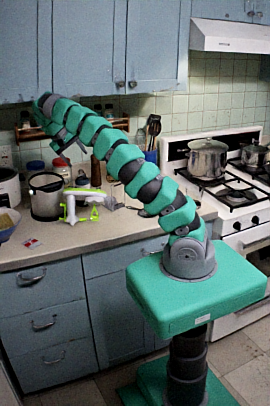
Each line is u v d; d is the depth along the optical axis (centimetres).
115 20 137.6
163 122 202.3
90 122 102.6
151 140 191.0
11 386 115.9
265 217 173.1
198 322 92.8
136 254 143.4
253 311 194.5
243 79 225.7
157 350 180.6
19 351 123.8
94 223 140.0
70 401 141.0
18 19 116.8
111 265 137.9
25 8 116.9
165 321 86.1
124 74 147.3
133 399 135.5
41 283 122.1
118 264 139.7
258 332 197.5
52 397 141.2
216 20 164.9
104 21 135.9
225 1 164.7
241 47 162.4
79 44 133.3
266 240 167.6
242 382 161.5
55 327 130.8
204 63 205.7
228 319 183.0
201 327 111.1
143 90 154.7
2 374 105.1
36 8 119.3
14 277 115.1
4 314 116.1
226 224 158.6
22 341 123.5
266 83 238.1
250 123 240.6
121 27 140.0
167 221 98.6
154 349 169.1
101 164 186.1
